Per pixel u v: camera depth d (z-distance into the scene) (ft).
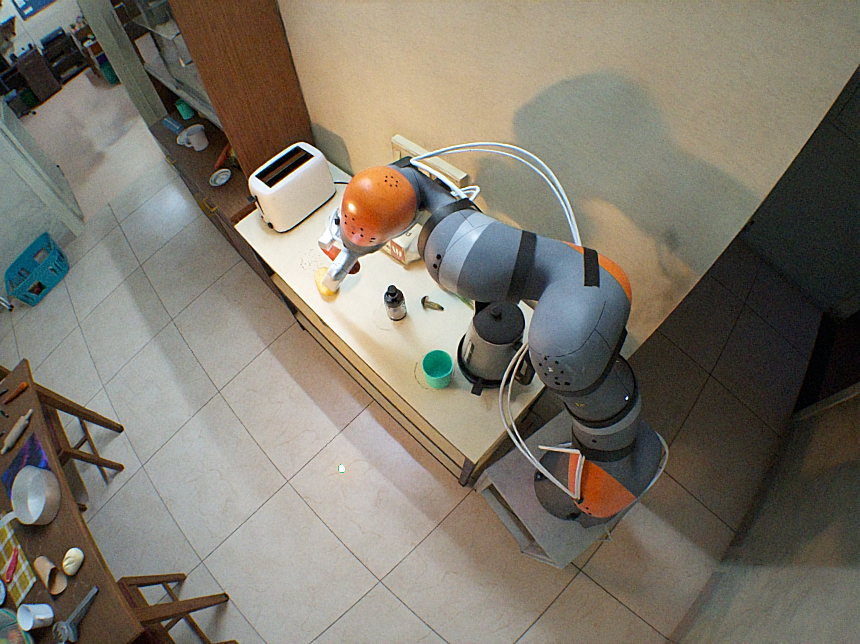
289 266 4.215
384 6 2.427
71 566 2.790
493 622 4.766
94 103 11.863
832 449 4.096
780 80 1.150
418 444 5.991
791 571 3.337
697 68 1.401
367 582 5.069
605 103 1.909
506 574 5.082
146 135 10.121
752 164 1.504
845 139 4.457
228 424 6.144
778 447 5.538
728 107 1.417
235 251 7.741
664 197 2.047
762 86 1.228
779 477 4.978
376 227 2.201
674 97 1.591
